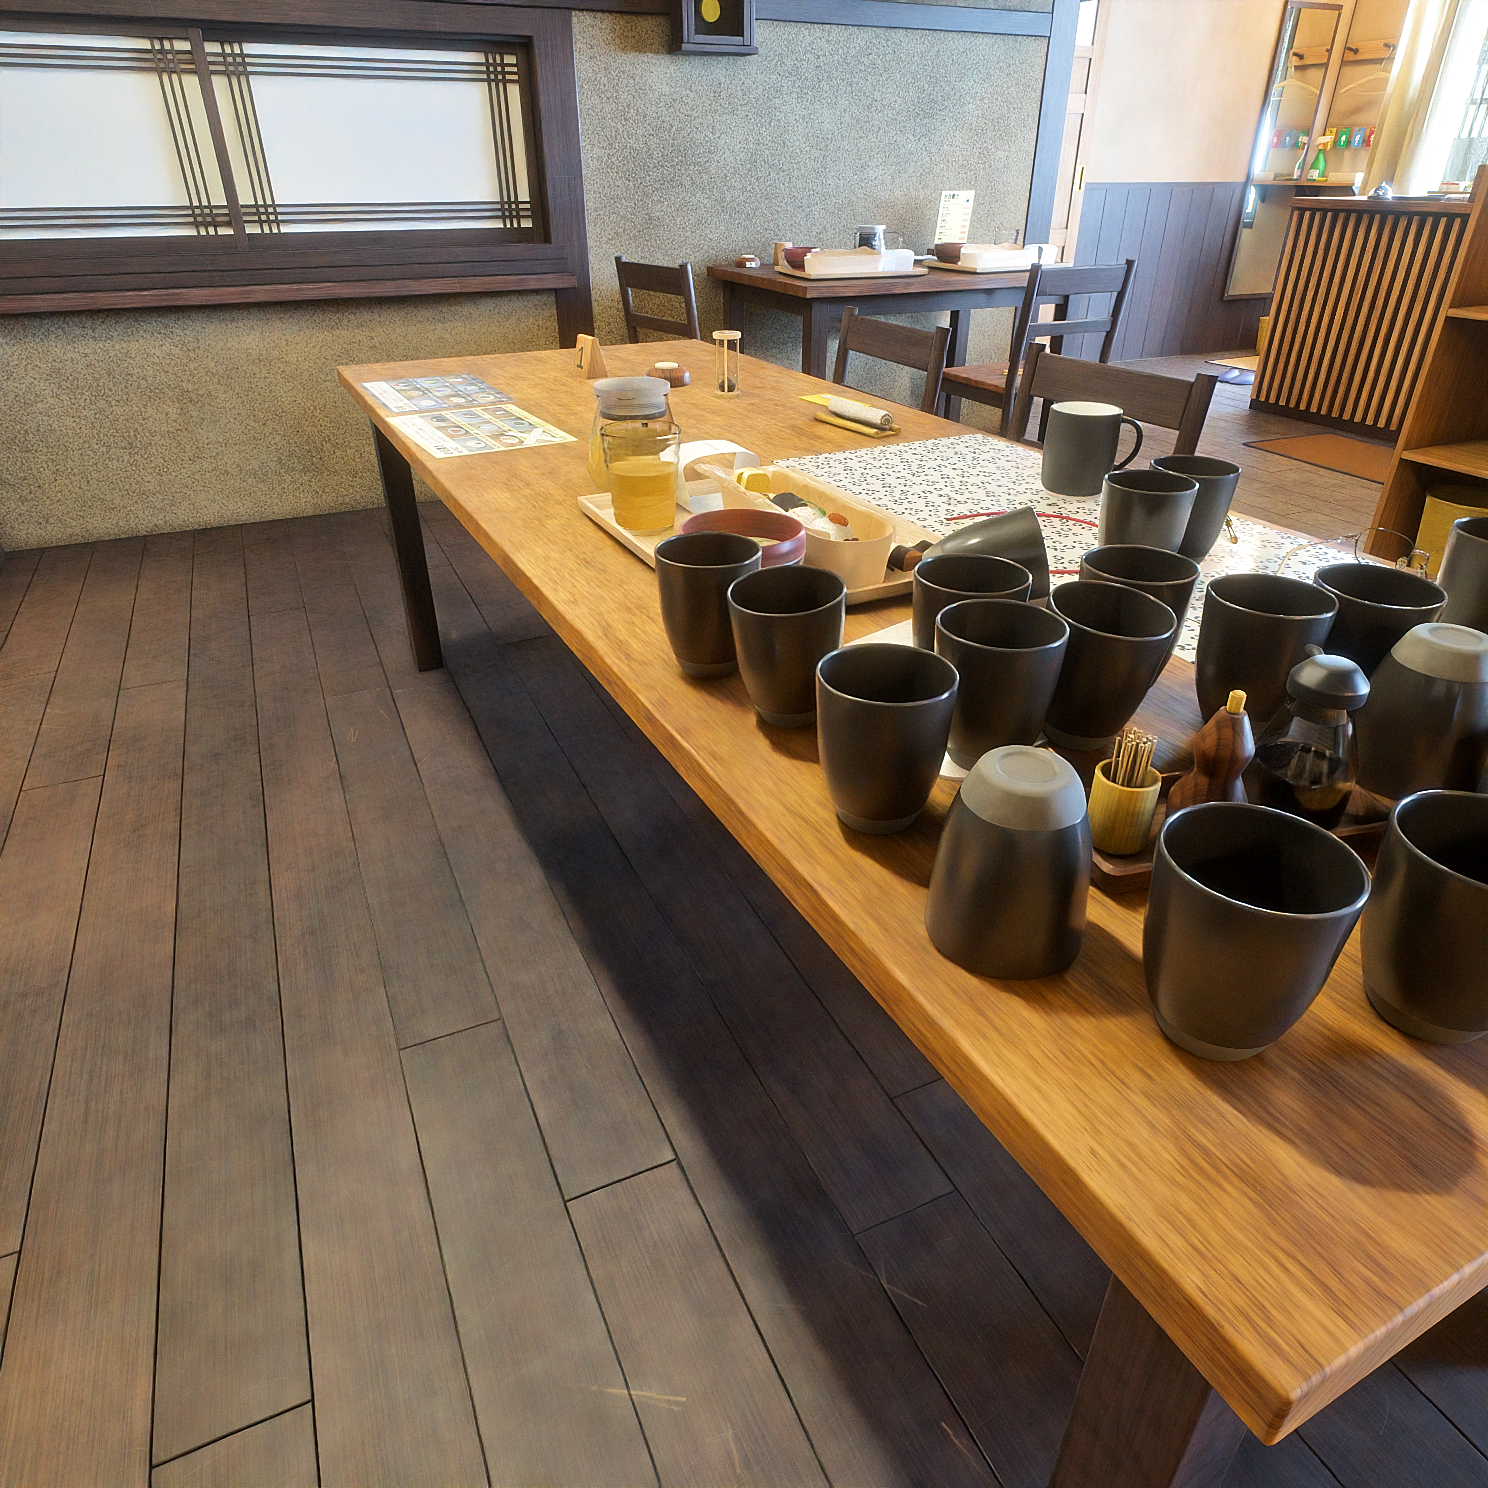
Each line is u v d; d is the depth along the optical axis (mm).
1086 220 5364
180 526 3158
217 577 2810
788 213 3512
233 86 2788
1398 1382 952
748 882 1616
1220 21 5168
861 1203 1117
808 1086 1259
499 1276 1043
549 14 2949
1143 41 5040
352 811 1793
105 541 3076
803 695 691
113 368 2900
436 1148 1178
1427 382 2359
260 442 3145
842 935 547
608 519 1079
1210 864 469
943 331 1963
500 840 1716
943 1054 479
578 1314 1008
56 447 2929
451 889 1600
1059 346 3390
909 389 4036
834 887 563
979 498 1216
